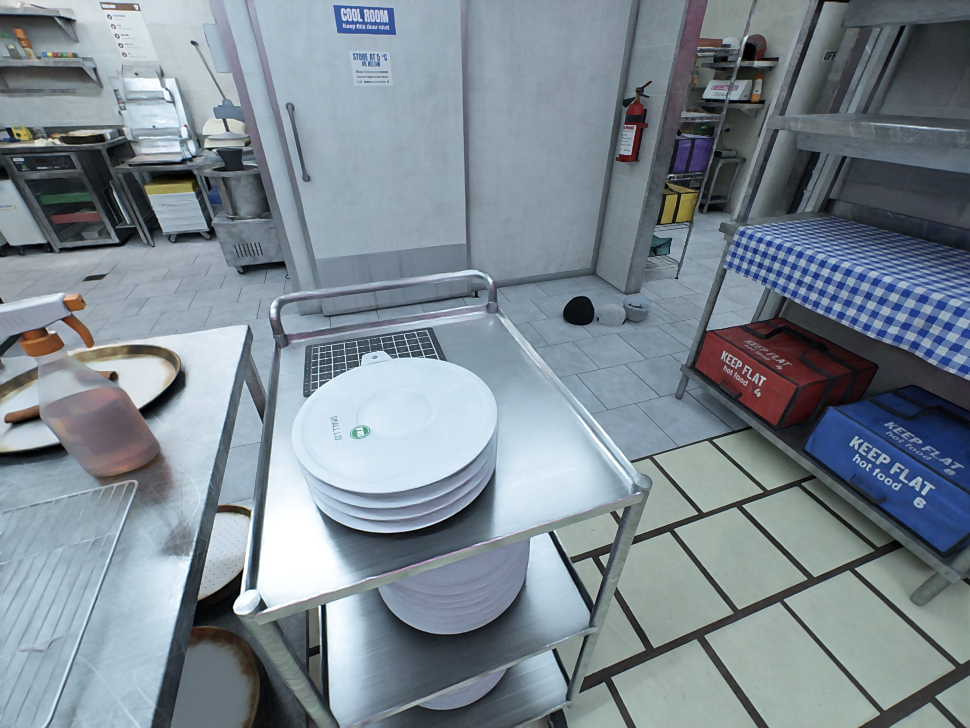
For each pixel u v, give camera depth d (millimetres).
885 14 1238
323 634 761
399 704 680
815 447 1542
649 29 2547
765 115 3733
